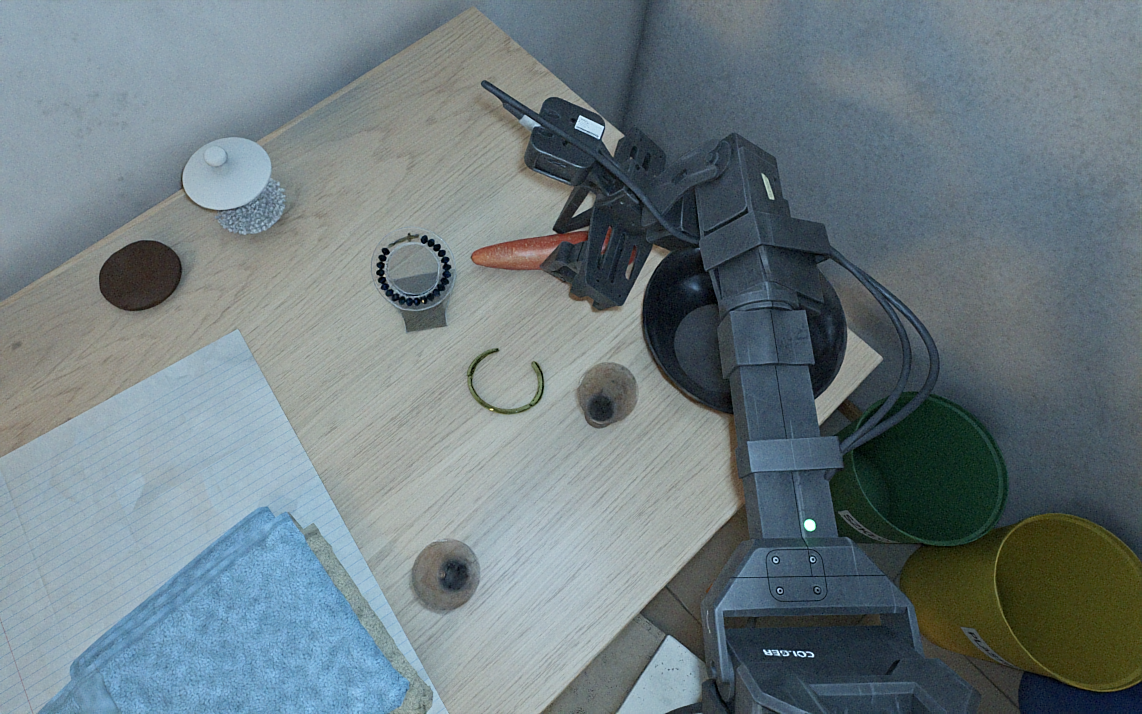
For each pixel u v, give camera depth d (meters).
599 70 1.063
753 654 0.295
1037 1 0.621
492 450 0.538
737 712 0.280
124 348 0.566
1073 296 0.788
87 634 0.481
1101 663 0.950
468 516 0.518
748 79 0.959
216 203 0.540
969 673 1.154
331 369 0.562
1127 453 0.874
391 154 0.647
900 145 0.836
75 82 0.509
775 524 0.324
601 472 0.533
